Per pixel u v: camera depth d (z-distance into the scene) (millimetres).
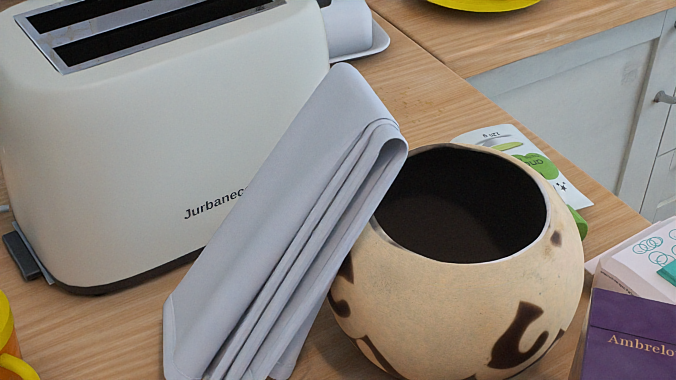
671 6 1154
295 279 543
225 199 709
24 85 594
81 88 592
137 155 635
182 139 652
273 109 690
